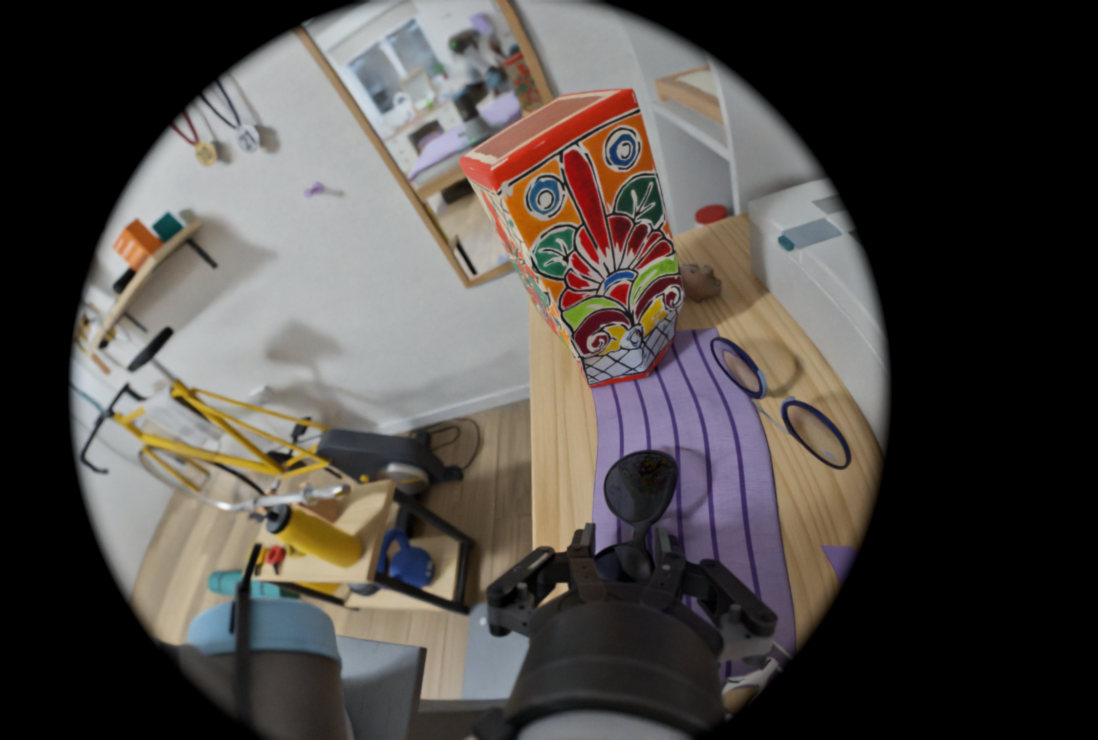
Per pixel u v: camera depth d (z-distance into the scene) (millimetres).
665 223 240
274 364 1401
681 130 681
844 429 220
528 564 198
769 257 290
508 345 1230
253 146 753
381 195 875
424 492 1380
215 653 102
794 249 244
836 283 204
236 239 985
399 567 985
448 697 878
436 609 985
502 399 1438
